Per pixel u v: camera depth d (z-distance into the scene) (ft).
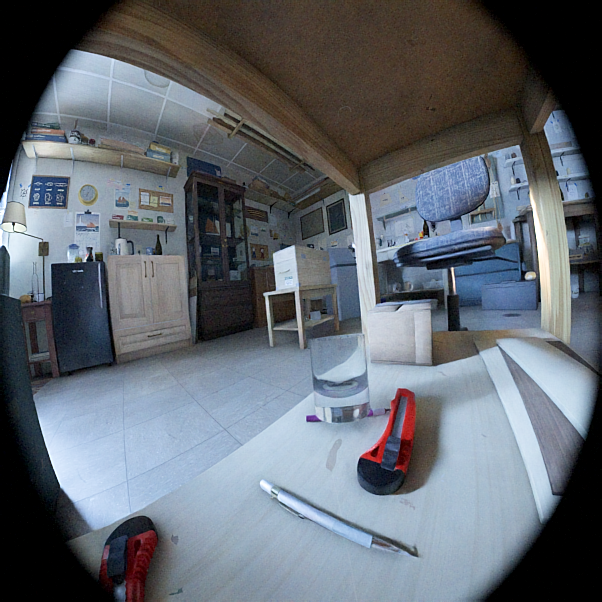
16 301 0.723
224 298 7.998
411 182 8.487
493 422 0.547
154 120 5.797
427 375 1.048
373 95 1.216
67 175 4.305
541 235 1.073
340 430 0.758
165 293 6.051
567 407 0.355
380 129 1.570
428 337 1.141
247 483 0.549
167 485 1.141
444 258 1.995
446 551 0.260
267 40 0.805
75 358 3.709
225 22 0.666
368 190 2.134
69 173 4.353
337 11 0.676
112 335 5.122
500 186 5.883
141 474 1.202
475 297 6.122
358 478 0.497
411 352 1.221
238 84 0.855
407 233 8.509
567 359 0.566
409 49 0.841
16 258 3.110
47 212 3.882
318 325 7.660
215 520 0.421
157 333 5.772
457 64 0.855
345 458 0.609
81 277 3.945
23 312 2.851
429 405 0.779
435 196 2.900
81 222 4.837
